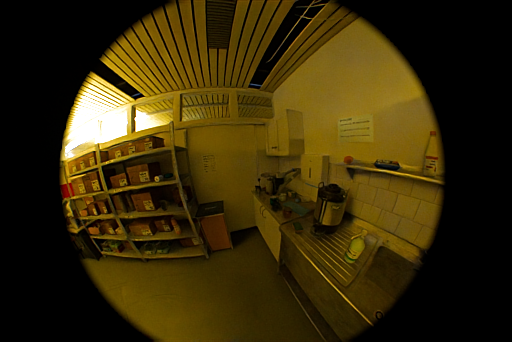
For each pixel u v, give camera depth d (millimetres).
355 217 584
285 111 968
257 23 324
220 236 1316
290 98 1138
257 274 971
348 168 558
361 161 527
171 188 1279
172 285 679
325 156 793
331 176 822
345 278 256
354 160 582
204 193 1466
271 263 1116
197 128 1251
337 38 291
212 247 1310
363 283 296
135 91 706
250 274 976
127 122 816
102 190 566
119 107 686
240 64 796
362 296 221
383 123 324
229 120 1365
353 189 615
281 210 996
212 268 1043
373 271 293
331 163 804
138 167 785
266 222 1243
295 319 401
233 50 588
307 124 1000
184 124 1169
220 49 552
